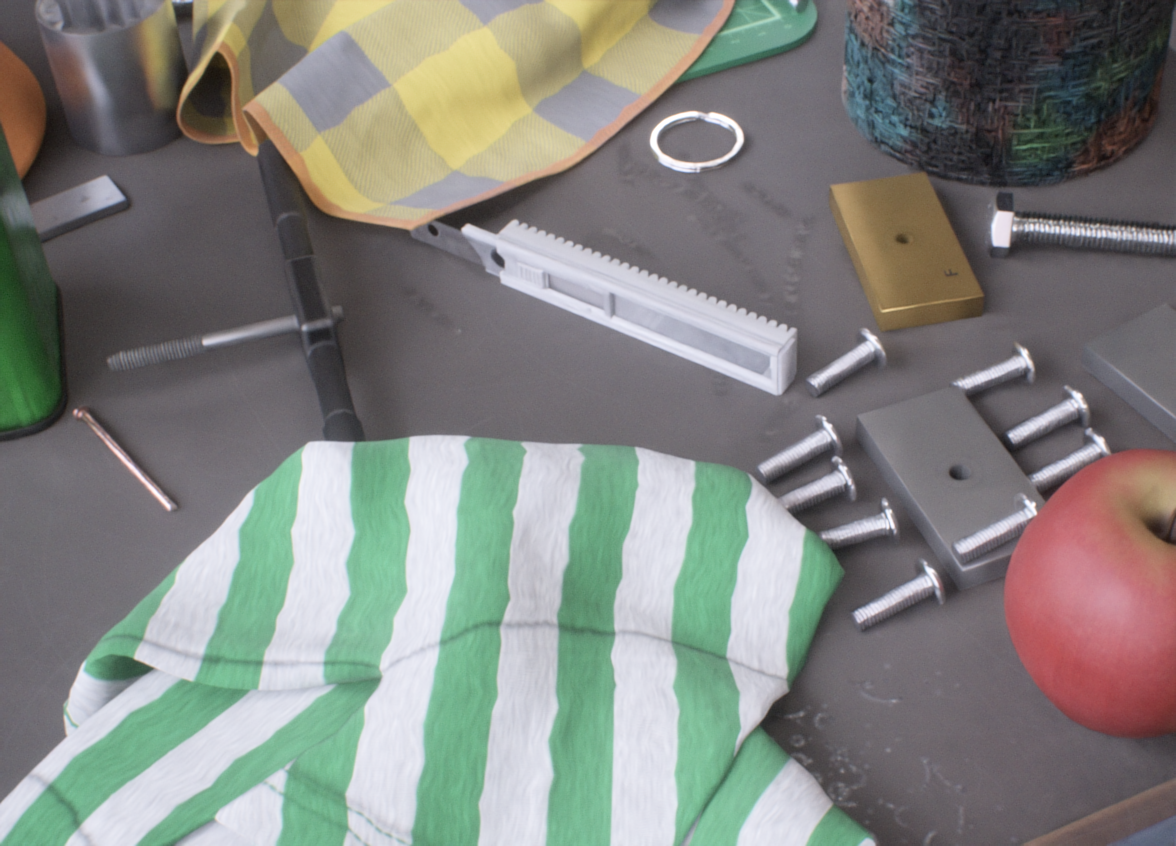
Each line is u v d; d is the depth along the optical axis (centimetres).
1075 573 41.0
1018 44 55.6
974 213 58.3
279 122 58.7
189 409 53.4
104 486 51.3
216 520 50.3
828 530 48.3
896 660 46.1
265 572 45.5
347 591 45.0
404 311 56.0
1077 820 41.0
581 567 45.4
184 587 45.3
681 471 47.2
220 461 51.8
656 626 45.3
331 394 51.3
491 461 46.2
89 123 61.4
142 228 59.4
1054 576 41.4
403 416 52.8
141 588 48.7
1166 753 43.8
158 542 49.8
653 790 41.8
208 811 41.1
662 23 65.5
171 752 42.6
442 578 44.3
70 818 41.6
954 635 46.5
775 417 52.2
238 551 45.9
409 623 43.8
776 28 65.4
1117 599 40.4
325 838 40.5
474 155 61.0
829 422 50.3
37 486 51.4
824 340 54.4
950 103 57.5
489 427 52.4
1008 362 52.2
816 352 54.1
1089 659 41.0
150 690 43.7
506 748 42.0
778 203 59.0
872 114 60.2
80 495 51.1
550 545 45.1
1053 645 41.6
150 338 55.6
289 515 46.1
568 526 45.4
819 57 64.7
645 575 45.9
